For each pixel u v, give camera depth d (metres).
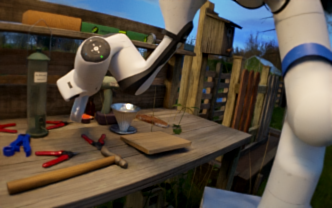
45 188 0.403
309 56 0.341
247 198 0.623
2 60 0.679
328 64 0.328
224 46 1.277
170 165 0.608
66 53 0.857
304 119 0.307
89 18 0.895
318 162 0.378
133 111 0.774
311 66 0.336
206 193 0.637
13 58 0.707
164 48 0.505
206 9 1.312
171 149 0.663
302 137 0.318
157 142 0.687
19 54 0.720
